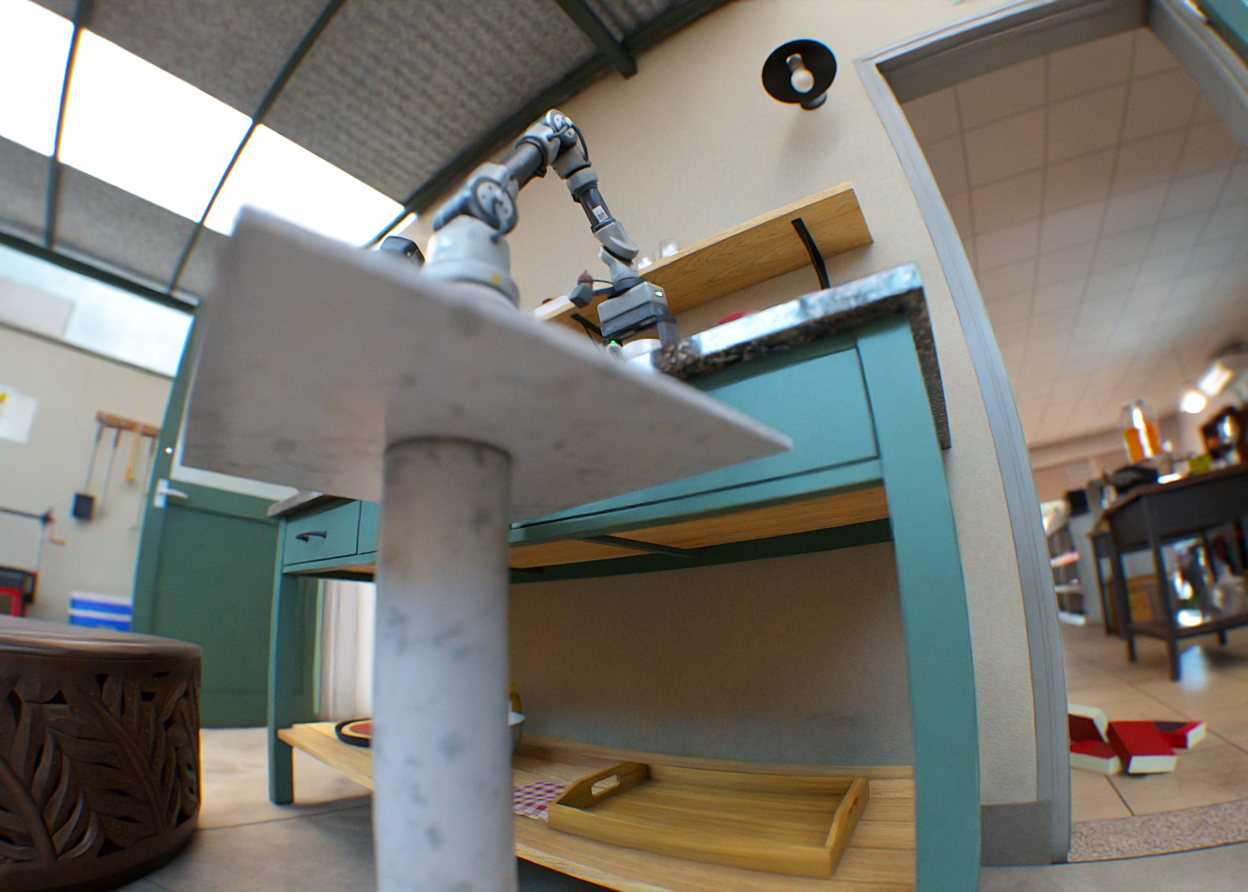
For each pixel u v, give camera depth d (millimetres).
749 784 833
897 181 1168
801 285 1277
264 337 250
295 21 1598
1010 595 850
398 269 216
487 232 504
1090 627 3916
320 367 288
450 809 328
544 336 276
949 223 1069
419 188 2667
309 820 1073
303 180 2460
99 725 602
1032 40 1085
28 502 2089
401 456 411
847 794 621
